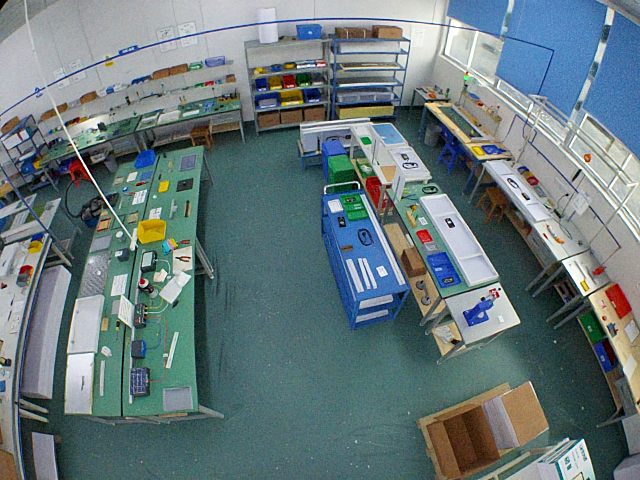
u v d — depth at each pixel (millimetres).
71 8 2717
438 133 5184
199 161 3805
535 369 2819
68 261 3540
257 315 3287
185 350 2235
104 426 2341
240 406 2657
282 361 2967
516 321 2406
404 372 2897
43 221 3143
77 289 3373
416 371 2900
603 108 2297
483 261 2795
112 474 2024
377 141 3420
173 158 3875
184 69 4325
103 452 2155
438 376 2857
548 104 3049
